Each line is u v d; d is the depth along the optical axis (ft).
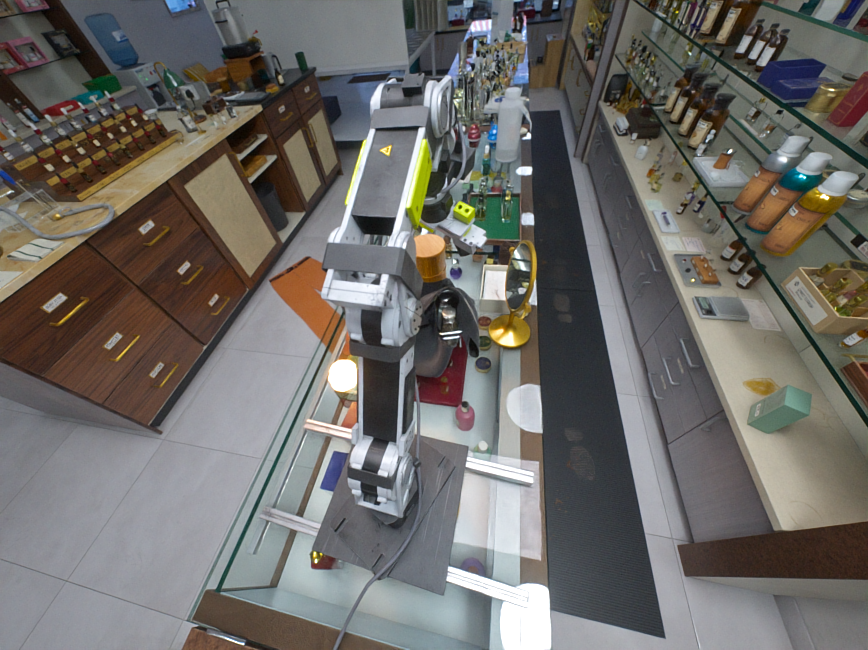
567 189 8.950
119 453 5.356
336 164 10.436
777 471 2.766
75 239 4.047
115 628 3.895
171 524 4.570
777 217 3.099
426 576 1.577
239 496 4.711
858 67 3.084
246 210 6.862
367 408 1.373
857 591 2.377
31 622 4.023
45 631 3.950
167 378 5.303
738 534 3.071
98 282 4.360
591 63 9.369
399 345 1.153
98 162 4.946
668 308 4.595
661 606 3.502
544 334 5.932
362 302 0.945
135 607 4.005
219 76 8.616
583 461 4.495
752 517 2.936
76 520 4.747
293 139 8.201
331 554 1.677
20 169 4.458
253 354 6.405
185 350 5.722
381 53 8.888
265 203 7.797
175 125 6.643
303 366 6.083
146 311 5.008
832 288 2.465
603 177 7.952
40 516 4.841
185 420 5.619
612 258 7.029
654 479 4.274
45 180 4.511
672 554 3.768
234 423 5.478
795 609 3.216
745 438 2.957
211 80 8.730
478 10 24.396
